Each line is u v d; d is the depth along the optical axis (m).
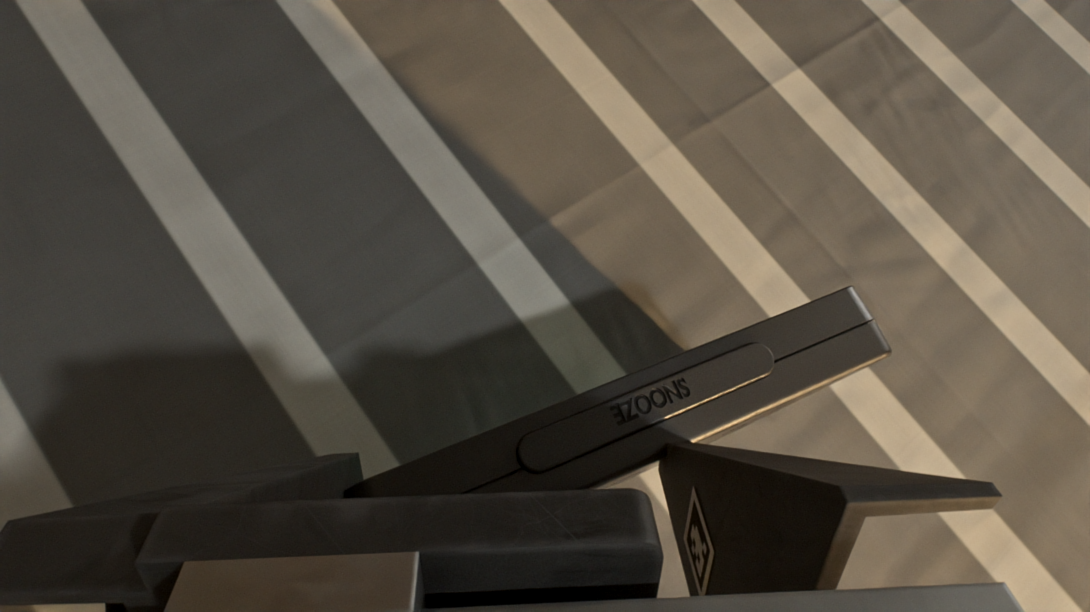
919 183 0.357
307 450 0.254
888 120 0.369
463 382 0.274
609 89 0.342
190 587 0.066
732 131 0.347
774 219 0.331
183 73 0.302
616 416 0.171
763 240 0.326
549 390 0.279
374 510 0.074
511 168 0.315
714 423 0.176
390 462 0.258
